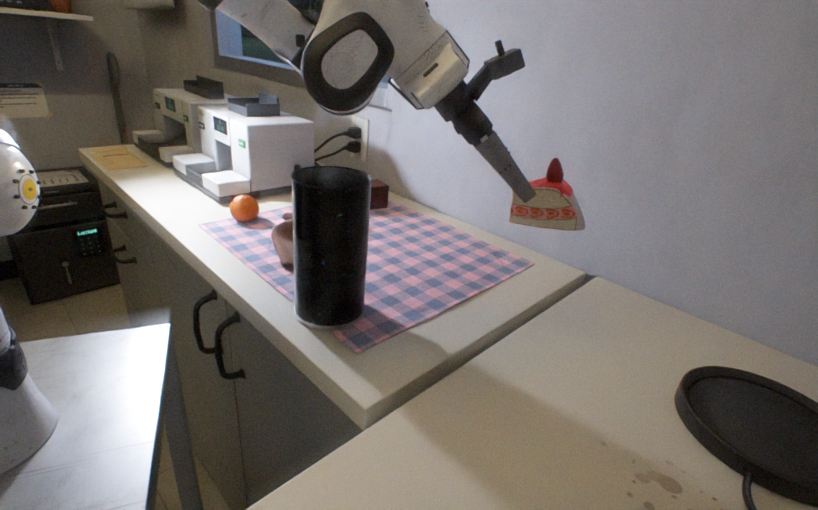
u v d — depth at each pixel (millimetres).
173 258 961
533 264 843
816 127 570
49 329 1907
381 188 1019
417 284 727
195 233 831
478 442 450
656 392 545
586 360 590
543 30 788
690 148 675
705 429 467
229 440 1012
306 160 1083
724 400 519
